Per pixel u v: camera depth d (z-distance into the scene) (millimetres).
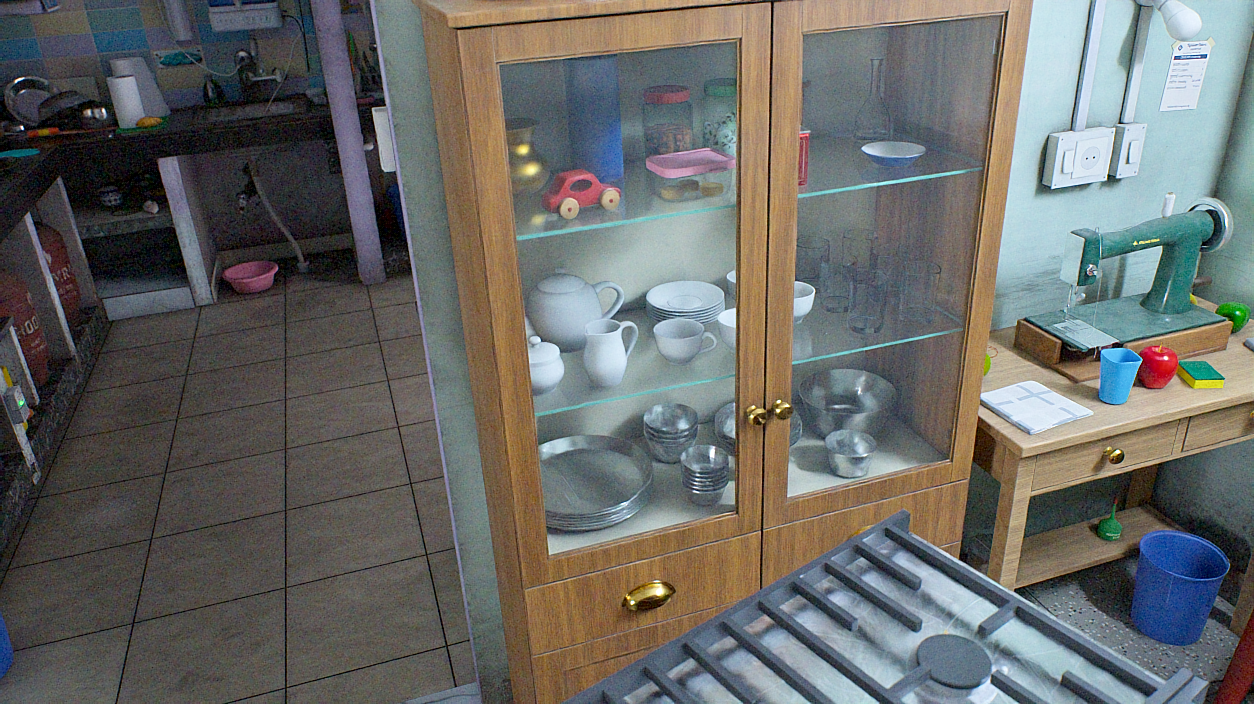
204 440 3432
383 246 4942
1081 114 2018
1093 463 1865
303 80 4888
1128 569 2550
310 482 3143
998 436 1806
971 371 1719
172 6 4475
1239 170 2182
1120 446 1869
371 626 2495
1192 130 2150
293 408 3620
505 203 1314
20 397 3117
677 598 1718
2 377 3095
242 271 4875
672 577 1693
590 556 1615
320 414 3566
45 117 4282
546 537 1574
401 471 3176
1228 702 2008
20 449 3088
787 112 1394
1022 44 1473
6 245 3619
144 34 4582
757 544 1726
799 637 1059
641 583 1676
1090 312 2085
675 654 1044
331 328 4300
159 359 4088
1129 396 1892
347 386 3766
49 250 3967
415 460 3235
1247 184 2169
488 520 1977
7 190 3448
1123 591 2474
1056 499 2521
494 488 1751
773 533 1727
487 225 1319
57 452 3406
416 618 2515
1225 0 2032
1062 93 1997
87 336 4124
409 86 1575
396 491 3069
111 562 2802
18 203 3491
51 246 3975
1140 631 2341
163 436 3474
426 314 1748
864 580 1193
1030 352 2069
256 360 4029
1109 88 2030
